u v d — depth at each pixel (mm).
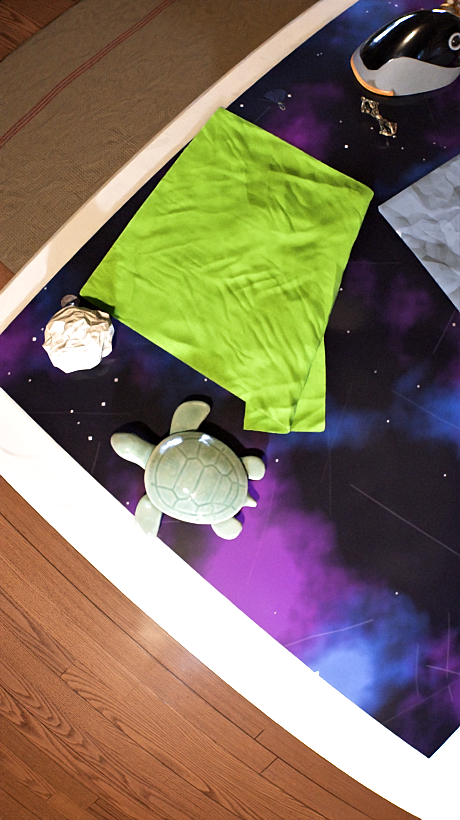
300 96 508
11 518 1184
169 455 435
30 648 1145
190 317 476
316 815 1086
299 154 497
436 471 459
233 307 477
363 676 436
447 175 494
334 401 467
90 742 1114
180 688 1134
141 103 1316
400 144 501
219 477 431
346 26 522
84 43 1347
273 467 460
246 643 443
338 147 500
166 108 1313
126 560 453
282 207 483
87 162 1293
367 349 473
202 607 447
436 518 453
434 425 464
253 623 446
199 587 450
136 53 1340
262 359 462
